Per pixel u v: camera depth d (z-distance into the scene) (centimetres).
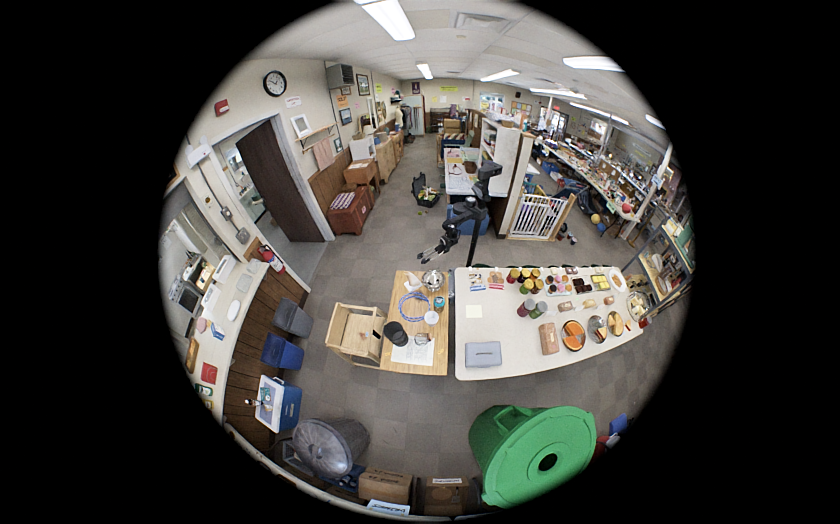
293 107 119.6
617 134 462.0
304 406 106.2
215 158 54.0
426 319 100.1
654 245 215.4
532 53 108.4
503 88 511.1
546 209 218.2
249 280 97.3
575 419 41.6
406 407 117.5
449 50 163.1
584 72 91.7
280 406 79.5
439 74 418.3
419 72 371.6
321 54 99.2
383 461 78.5
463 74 397.7
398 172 406.7
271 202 194.1
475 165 226.1
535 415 51.0
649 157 294.7
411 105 556.5
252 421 56.5
